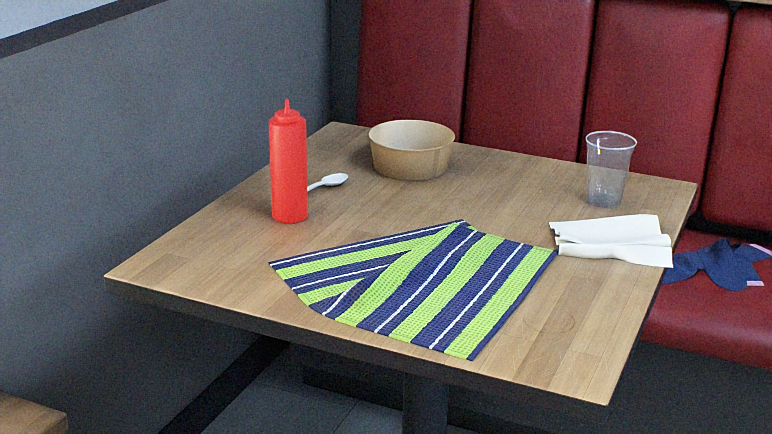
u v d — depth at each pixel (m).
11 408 1.574
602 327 1.266
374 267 1.399
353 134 1.883
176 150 1.958
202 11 1.950
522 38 2.159
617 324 1.273
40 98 1.581
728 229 2.202
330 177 1.672
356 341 1.232
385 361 1.224
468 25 2.227
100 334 1.843
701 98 2.053
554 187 1.669
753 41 1.977
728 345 1.831
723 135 2.058
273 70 2.252
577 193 1.648
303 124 1.476
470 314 1.286
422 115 2.311
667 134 2.094
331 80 2.534
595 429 2.059
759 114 2.007
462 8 2.211
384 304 1.306
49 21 1.566
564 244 1.435
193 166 2.025
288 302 1.312
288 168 1.489
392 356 1.217
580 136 2.207
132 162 1.835
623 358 1.202
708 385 1.913
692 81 2.047
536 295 1.338
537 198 1.627
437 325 1.260
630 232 1.511
